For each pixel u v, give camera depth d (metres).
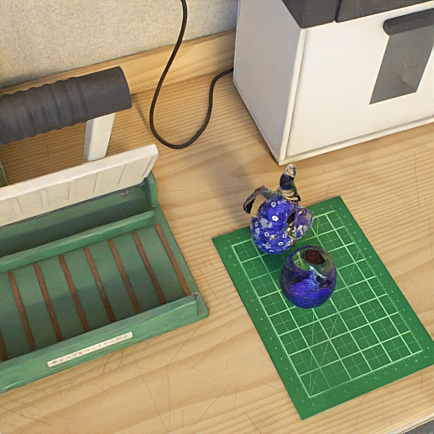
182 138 0.925
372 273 0.814
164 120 0.942
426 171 0.909
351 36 0.755
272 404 0.723
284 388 0.733
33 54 0.864
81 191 0.729
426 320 0.785
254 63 0.874
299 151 0.893
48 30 0.845
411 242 0.845
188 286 0.784
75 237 0.794
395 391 0.736
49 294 0.772
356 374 0.742
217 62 0.987
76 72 0.903
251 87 0.910
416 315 0.785
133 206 0.844
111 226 0.805
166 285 0.784
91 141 0.589
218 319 0.776
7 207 0.675
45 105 0.466
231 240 0.833
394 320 0.780
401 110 0.905
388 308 0.789
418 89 0.882
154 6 0.882
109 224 0.806
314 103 0.825
